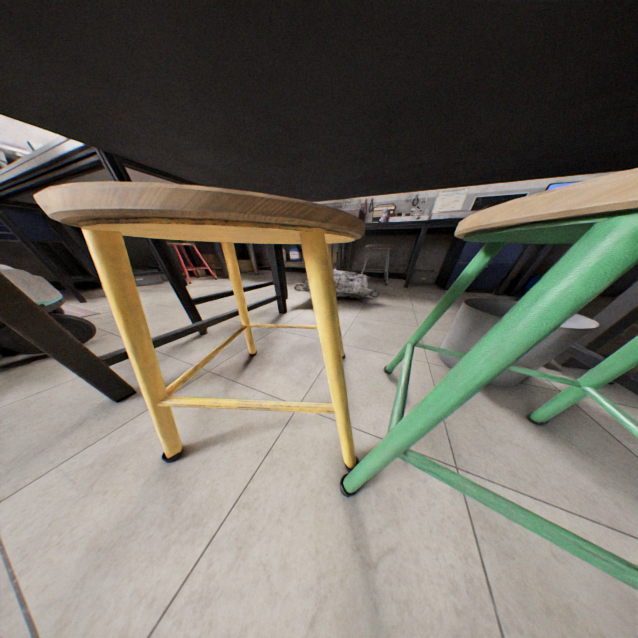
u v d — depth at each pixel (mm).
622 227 69
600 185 68
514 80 179
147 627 163
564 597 180
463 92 193
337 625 165
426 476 275
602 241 72
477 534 219
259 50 155
